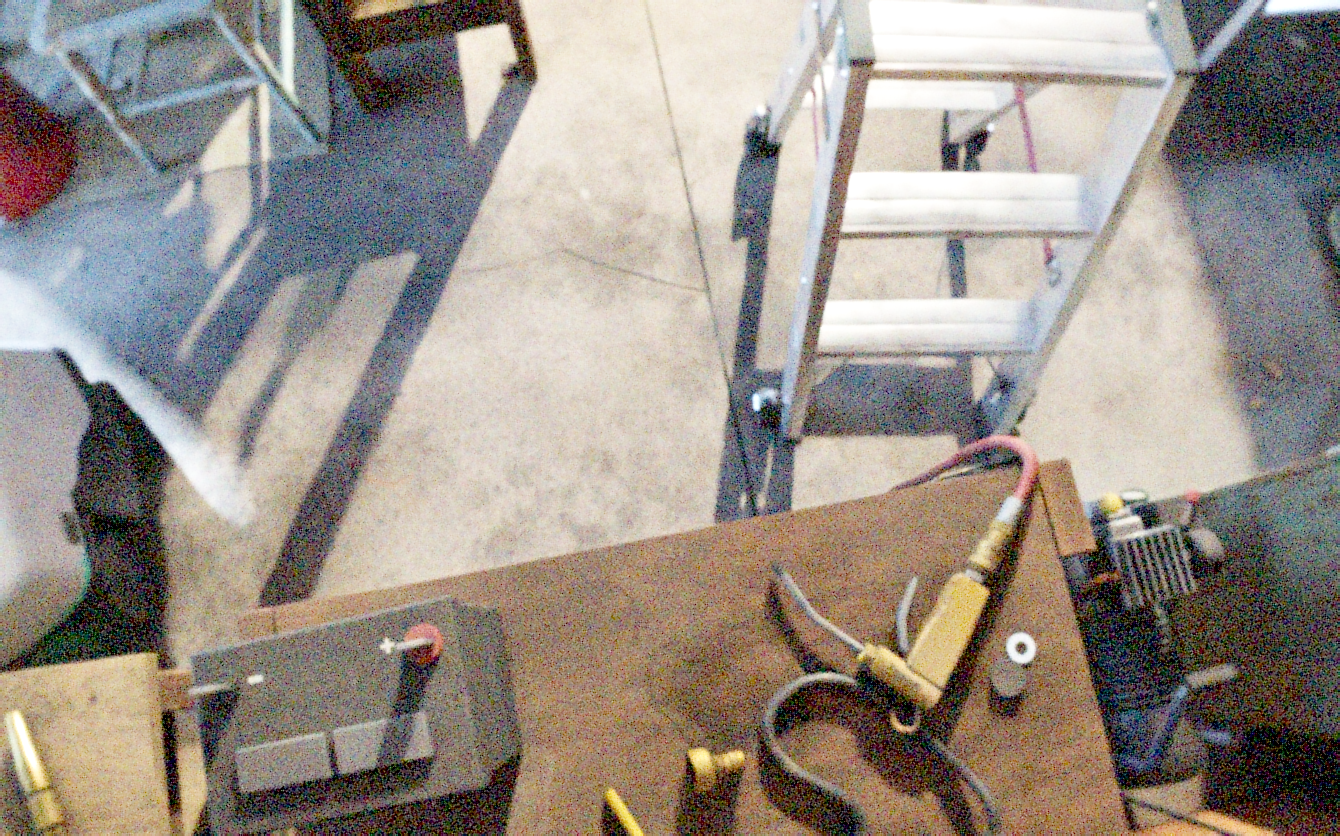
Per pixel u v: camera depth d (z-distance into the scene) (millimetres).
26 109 1592
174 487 1544
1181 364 1573
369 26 1555
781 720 664
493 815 648
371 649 536
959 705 664
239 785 512
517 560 1495
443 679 530
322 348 1617
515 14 1575
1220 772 1273
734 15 1818
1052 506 708
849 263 1645
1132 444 1531
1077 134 1720
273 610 697
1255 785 1264
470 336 1617
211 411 1586
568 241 1670
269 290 1655
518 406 1576
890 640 680
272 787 506
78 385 1501
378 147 1742
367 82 1695
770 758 656
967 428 1546
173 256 1683
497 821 647
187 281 1666
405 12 1541
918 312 1303
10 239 1709
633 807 648
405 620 541
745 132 1643
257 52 1484
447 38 1818
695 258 1654
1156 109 913
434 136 1746
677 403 1571
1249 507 1176
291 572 1496
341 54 1578
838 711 665
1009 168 1698
